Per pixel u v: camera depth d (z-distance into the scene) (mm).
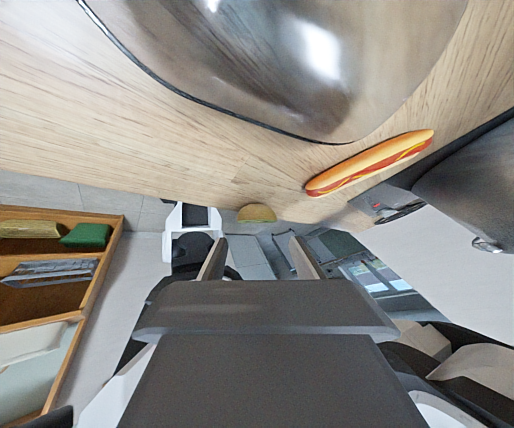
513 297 376
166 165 115
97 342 802
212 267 89
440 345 144
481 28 91
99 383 712
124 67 66
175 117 88
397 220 579
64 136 82
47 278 881
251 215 169
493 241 223
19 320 725
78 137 84
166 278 289
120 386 142
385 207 393
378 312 56
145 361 160
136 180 119
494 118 175
